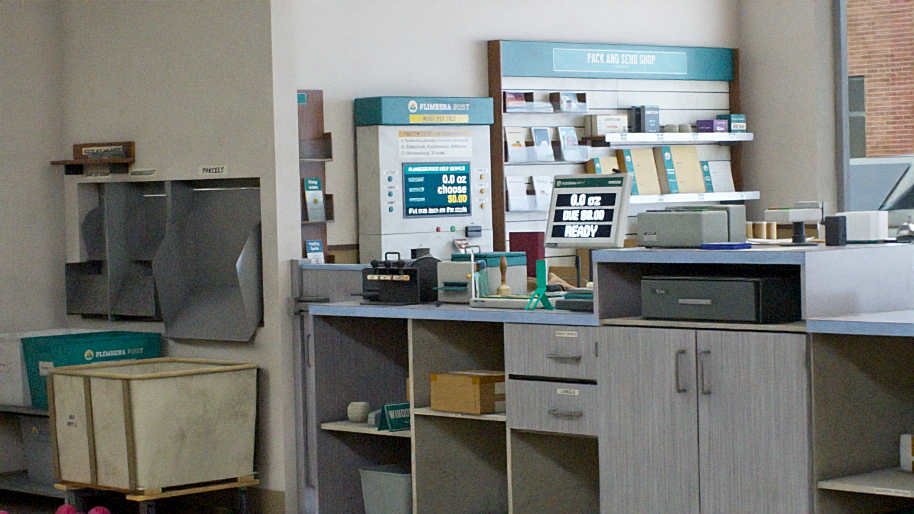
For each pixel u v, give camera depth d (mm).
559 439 7065
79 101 9660
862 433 5980
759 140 12907
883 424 6045
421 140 10974
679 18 12612
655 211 6367
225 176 8919
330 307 7492
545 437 7021
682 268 6608
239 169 8850
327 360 7611
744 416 5977
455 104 11091
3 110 9557
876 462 6024
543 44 11765
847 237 6389
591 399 6624
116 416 8414
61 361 8932
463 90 11446
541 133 11777
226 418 8612
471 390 7005
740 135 12673
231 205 9075
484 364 7459
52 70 9727
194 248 9267
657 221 6332
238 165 8854
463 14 11442
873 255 6007
